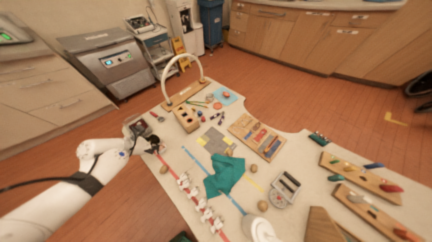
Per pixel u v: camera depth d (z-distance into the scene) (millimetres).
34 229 271
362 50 1962
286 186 641
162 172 677
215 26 2734
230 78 2456
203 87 1141
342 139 1615
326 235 474
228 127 884
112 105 1988
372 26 1742
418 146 1564
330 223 482
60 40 1534
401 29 1734
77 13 1674
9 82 1291
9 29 1245
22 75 1305
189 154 772
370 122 1754
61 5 1590
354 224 583
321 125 1742
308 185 660
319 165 712
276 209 603
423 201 641
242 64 2744
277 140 793
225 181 650
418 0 1610
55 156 1598
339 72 2230
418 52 1768
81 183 318
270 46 2558
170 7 2138
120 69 1775
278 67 2620
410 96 1938
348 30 1854
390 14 1648
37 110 1478
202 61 2872
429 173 1409
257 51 2792
